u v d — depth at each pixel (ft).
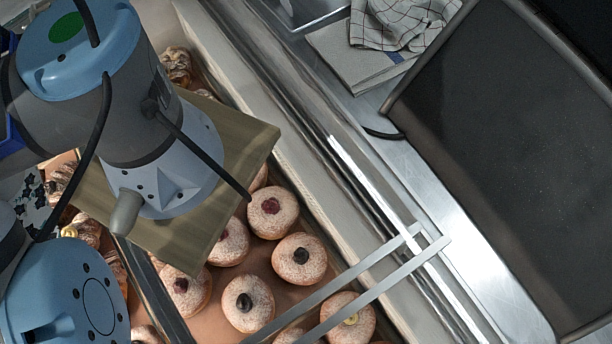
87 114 0.754
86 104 0.725
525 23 1.267
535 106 1.327
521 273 1.528
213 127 1.280
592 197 1.268
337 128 1.815
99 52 0.655
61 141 0.790
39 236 0.644
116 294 0.506
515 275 1.561
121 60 0.706
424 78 1.582
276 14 1.922
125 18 0.687
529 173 1.403
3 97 0.674
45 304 0.348
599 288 1.312
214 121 1.370
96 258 0.486
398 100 1.693
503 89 1.388
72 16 0.681
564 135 1.284
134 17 0.723
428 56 1.520
